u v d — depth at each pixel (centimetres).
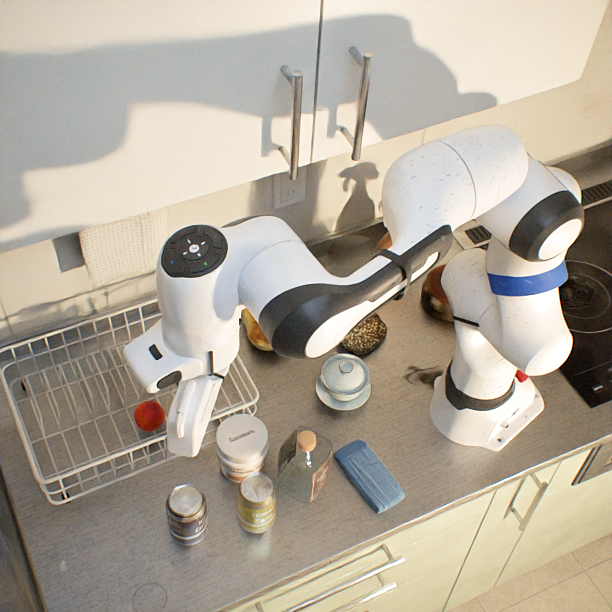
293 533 162.1
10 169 105.0
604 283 201.0
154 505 164.2
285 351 97.9
